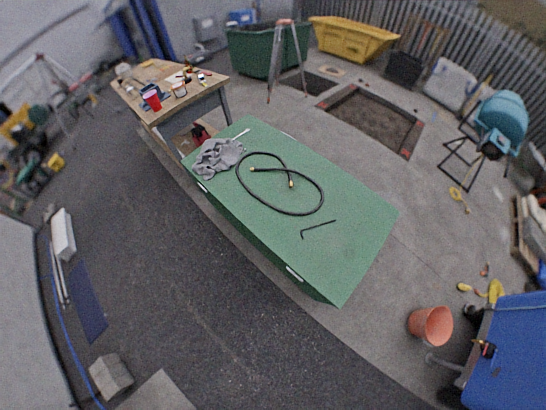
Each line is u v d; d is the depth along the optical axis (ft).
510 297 1.910
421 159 5.951
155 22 7.654
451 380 2.572
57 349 2.831
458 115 7.947
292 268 2.398
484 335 2.004
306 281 2.345
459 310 3.457
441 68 6.643
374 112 7.905
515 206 4.858
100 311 3.686
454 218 4.770
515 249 3.756
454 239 4.441
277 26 4.804
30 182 5.372
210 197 3.717
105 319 3.596
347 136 6.418
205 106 3.713
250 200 2.880
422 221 4.782
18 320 2.038
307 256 2.464
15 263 2.938
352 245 2.508
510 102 2.507
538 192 4.552
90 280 4.093
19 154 5.908
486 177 5.620
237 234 4.792
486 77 8.223
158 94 2.987
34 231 4.625
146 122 2.787
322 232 2.613
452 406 1.717
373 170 5.668
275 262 3.487
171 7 7.144
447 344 3.091
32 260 3.837
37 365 1.774
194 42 10.406
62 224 4.471
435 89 7.802
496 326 1.850
